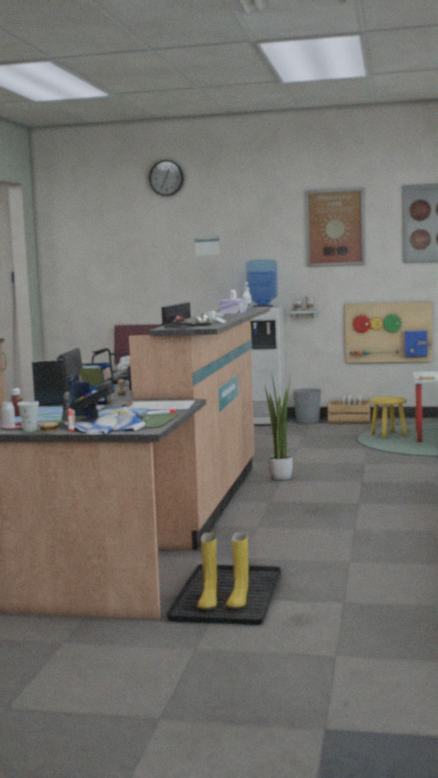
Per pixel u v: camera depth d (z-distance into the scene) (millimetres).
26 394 8075
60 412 3964
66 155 7948
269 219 7686
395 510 4921
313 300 7638
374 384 7714
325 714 2749
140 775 2458
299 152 7559
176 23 4703
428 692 2863
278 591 3784
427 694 2851
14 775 2481
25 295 7943
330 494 5304
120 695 2920
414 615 3479
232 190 7712
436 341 7564
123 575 3533
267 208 7676
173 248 7882
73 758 2556
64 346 8206
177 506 4349
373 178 7474
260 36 5043
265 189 7657
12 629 3488
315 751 2545
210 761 2514
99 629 3457
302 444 6763
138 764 2513
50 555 3581
